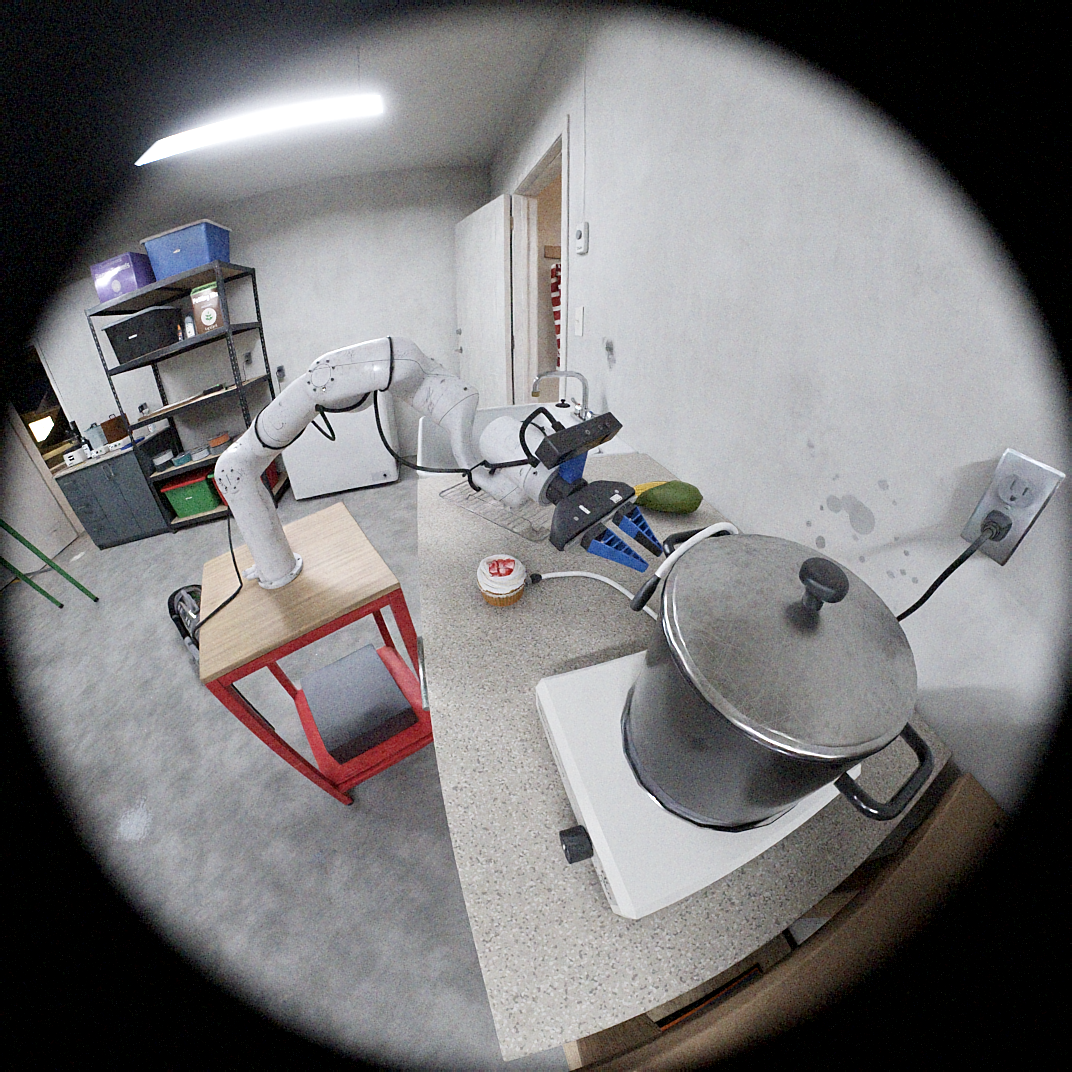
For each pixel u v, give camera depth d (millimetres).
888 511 347
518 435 484
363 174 1710
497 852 238
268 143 1004
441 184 1943
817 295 362
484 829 256
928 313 224
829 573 167
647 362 862
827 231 299
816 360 407
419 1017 413
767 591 196
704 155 422
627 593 502
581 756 263
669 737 195
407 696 1134
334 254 2033
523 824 261
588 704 304
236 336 2088
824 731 126
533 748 327
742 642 171
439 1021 411
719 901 186
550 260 1948
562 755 270
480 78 882
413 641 804
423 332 2663
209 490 2250
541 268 1969
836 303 338
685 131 427
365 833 831
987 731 203
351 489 2719
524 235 1729
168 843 604
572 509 444
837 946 131
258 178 1307
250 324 1932
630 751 261
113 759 753
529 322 2087
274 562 662
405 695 1136
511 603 490
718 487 712
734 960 144
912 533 314
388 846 808
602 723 288
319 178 1592
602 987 141
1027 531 159
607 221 822
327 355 455
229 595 644
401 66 735
